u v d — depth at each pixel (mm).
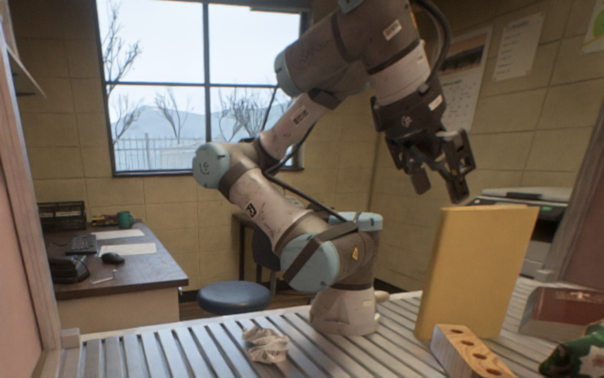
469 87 2311
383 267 3247
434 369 573
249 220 2655
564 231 887
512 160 2129
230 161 617
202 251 3065
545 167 1976
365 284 658
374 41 430
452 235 580
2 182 530
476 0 2208
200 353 652
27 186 544
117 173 2776
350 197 3245
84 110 2480
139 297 1291
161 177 2766
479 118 2280
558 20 1843
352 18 427
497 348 618
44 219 2188
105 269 1432
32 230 567
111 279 1306
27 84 1777
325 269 533
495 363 486
